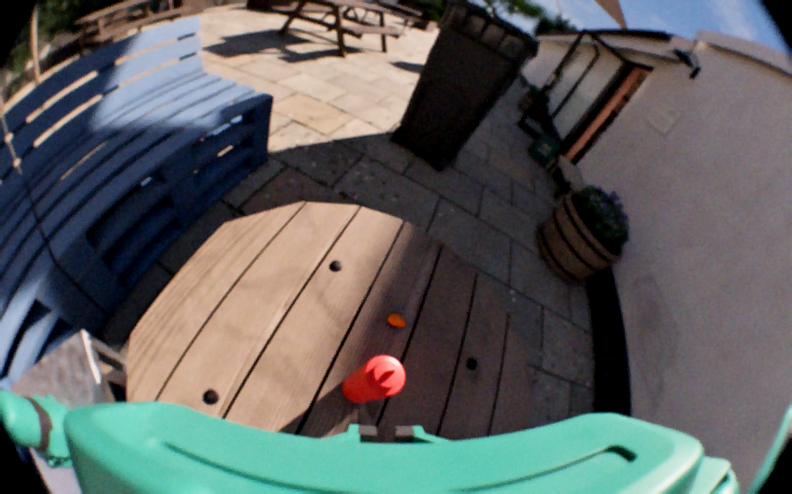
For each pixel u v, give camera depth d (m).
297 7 2.652
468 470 0.059
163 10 2.555
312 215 0.633
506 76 1.396
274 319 0.458
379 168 1.771
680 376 0.773
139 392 0.262
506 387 0.544
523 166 2.845
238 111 0.968
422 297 0.614
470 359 0.554
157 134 0.725
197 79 1.021
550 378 1.267
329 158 1.650
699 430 0.470
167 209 0.852
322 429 0.374
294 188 1.397
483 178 2.244
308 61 2.594
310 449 0.070
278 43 2.768
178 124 0.796
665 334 1.016
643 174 1.714
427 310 0.597
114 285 0.627
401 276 0.627
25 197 0.280
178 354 0.340
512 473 0.053
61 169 0.426
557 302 1.668
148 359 0.304
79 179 0.475
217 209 1.133
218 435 0.062
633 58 2.148
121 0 1.297
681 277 1.054
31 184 0.304
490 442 0.078
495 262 1.651
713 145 0.925
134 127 0.691
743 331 0.479
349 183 1.578
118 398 0.395
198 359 0.354
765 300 0.384
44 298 0.276
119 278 0.713
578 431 0.071
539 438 0.074
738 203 0.686
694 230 1.041
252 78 1.976
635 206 1.720
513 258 1.748
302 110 1.890
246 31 2.854
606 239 1.558
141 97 0.795
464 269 0.715
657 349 1.025
